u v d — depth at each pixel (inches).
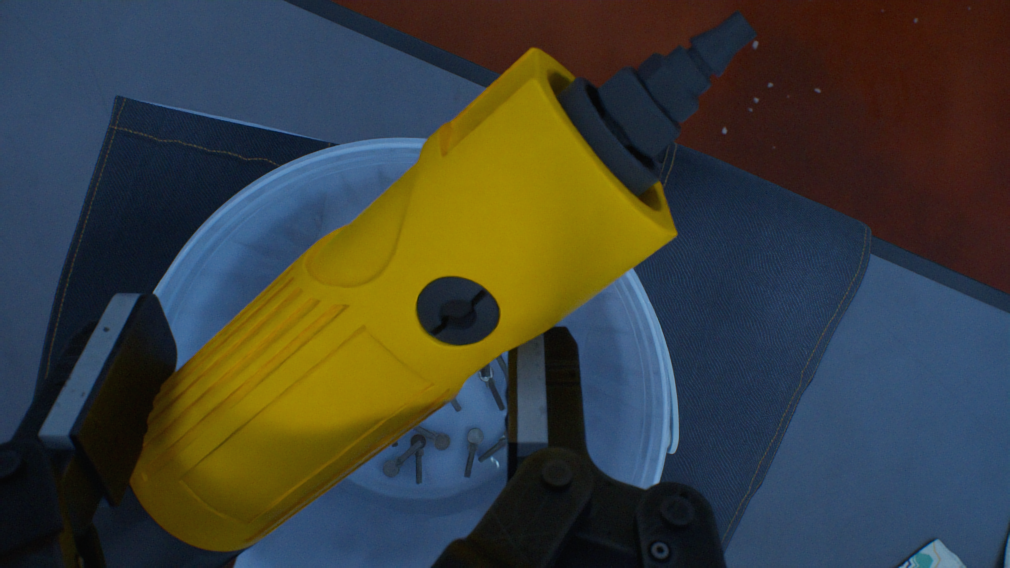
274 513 6.19
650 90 4.85
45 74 17.72
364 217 5.46
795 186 55.29
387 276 5.05
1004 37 56.60
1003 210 56.22
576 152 4.49
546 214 4.64
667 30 55.03
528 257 4.78
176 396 6.07
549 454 5.07
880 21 56.04
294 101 18.06
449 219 4.84
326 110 18.10
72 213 17.67
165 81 17.89
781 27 55.56
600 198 4.56
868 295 18.80
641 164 4.90
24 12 17.73
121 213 17.63
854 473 18.65
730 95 55.18
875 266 18.83
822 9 55.79
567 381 5.78
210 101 17.94
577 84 4.96
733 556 18.40
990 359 18.95
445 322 5.16
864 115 55.76
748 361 18.46
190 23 17.96
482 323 5.05
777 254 18.17
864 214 55.55
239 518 6.15
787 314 18.42
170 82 17.90
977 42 56.46
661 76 4.81
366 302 5.14
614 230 4.70
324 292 5.31
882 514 18.66
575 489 4.88
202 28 17.98
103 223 17.61
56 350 17.43
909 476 18.73
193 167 17.77
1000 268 56.07
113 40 17.84
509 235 4.73
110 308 6.07
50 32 17.76
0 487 4.85
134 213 17.65
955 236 55.93
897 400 18.77
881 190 55.68
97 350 5.75
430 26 53.97
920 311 18.87
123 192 17.64
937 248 55.82
